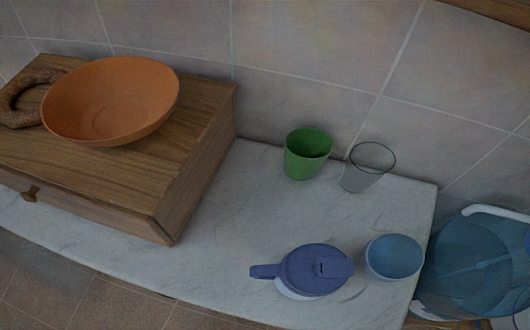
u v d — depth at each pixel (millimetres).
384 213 590
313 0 356
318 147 598
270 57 466
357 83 463
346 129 567
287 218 583
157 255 539
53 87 419
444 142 516
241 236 563
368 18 357
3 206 575
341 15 365
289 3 370
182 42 483
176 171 423
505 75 356
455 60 368
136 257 536
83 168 422
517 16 146
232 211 588
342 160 661
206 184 590
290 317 486
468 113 440
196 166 500
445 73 393
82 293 1212
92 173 418
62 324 1123
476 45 335
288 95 532
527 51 309
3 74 730
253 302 500
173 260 536
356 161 649
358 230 571
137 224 433
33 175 418
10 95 477
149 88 474
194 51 496
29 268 1252
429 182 638
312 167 564
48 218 567
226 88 504
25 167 421
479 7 152
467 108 433
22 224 557
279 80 505
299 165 559
